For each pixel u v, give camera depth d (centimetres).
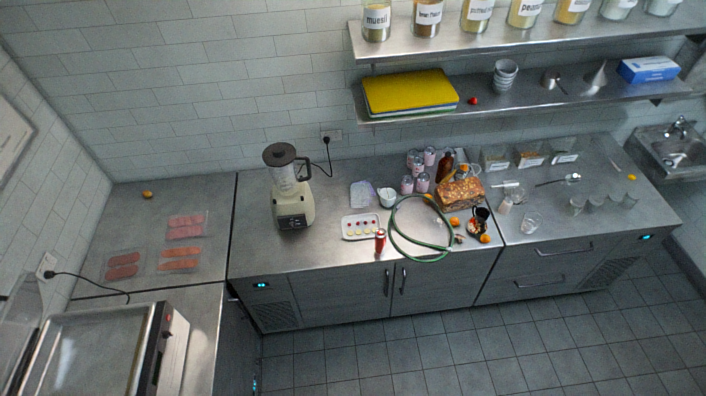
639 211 196.6
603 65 176.6
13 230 147.9
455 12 163.3
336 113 198.9
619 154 222.9
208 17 153.5
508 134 226.8
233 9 152.3
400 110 166.3
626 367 232.3
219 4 150.2
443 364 236.0
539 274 220.0
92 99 175.3
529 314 254.7
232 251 187.5
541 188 208.0
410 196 200.8
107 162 205.3
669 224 191.1
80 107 177.7
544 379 229.2
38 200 162.0
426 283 210.3
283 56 170.5
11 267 145.2
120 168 209.7
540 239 187.4
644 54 194.1
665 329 246.2
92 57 160.2
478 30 150.8
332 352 242.3
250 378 206.1
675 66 178.4
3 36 149.5
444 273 203.4
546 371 232.0
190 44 161.1
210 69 171.0
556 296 262.3
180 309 169.1
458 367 234.7
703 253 257.3
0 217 142.8
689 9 159.7
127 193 213.3
